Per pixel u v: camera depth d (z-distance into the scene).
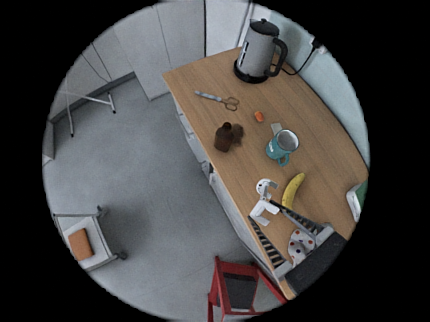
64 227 1.273
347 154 0.535
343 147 0.544
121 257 1.149
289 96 0.619
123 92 1.769
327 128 0.571
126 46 1.022
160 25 1.003
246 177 0.513
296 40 0.569
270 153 0.510
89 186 1.410
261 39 0.464
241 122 0.579
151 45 1.121
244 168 0.523
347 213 0.464
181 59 1.390
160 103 1.701
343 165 0.521
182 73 0.662
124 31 0.905
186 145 1.535
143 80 1.392
